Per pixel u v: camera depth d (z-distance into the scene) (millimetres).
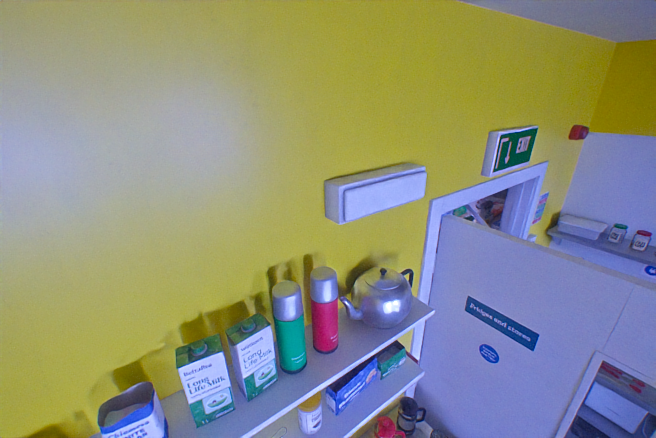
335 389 973
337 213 765
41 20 408
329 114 728
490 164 1222
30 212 464
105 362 604
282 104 649
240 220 680
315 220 810
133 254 570
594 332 839
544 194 1827
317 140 732
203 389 614
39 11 404
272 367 718
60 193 478
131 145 512
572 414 941
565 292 875
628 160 1803
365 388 1034
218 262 681
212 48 537
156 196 561
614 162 1857
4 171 433
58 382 565
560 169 1855
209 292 692
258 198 688
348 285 983
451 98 987
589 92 1718
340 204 752
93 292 551
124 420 533
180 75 521
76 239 510
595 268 809
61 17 418
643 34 1468
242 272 727
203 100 556
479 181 1284
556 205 2045
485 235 1043
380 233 994
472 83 1029
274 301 682
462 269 1158
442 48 886
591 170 1959
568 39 1348
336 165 792
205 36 525
